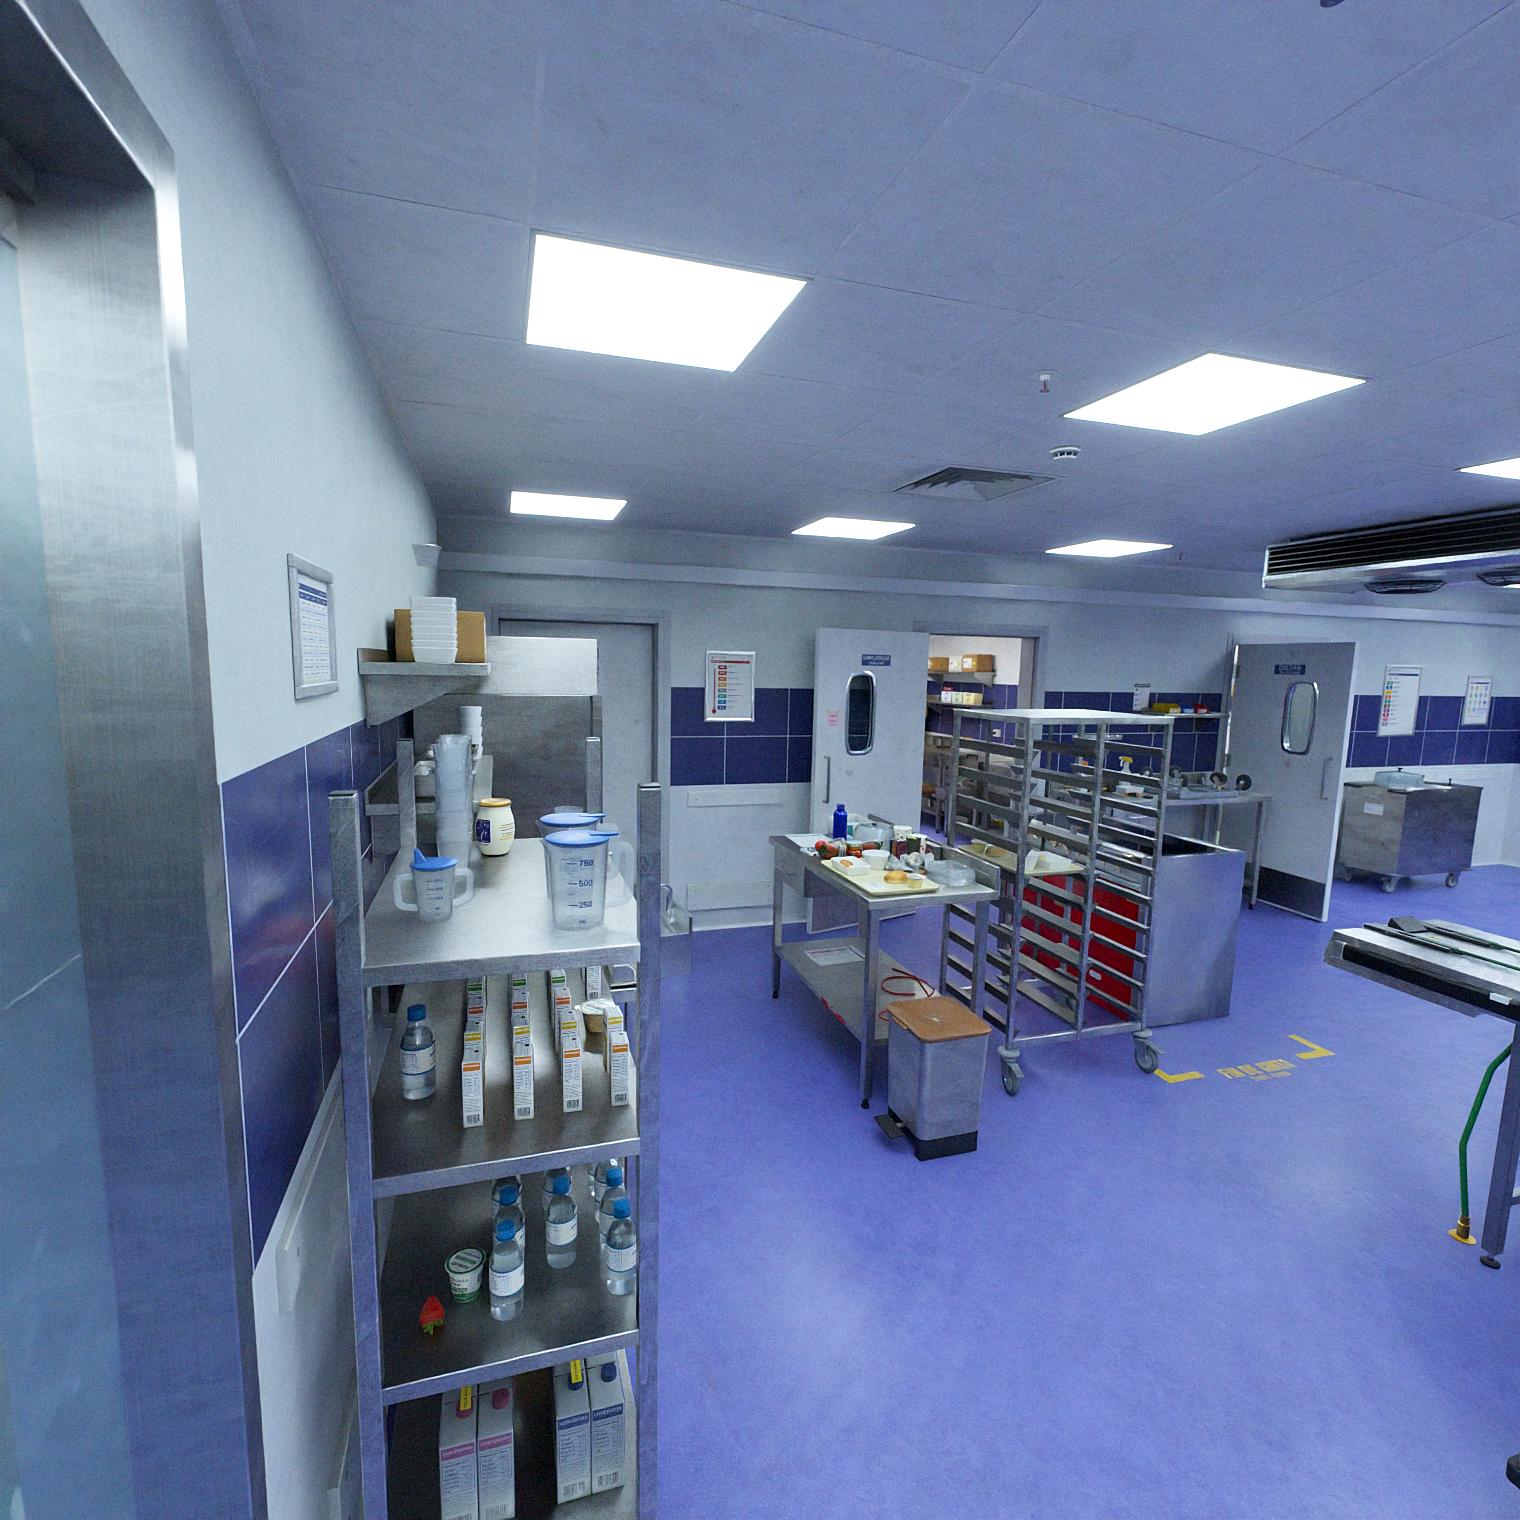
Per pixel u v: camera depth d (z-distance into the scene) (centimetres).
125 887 85.4
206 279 95.3
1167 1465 183.4
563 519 474.9
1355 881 710.9
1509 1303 233.2
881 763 552.5
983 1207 270.1
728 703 531.5
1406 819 658.9
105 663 82.2
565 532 486.3
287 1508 118.1
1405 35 104.3
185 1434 94.6
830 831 435.2
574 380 239.0
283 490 128.2
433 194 144.6
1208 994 416.8
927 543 537.5
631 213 149.4
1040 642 597.8
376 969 117.5
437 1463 154.6
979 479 356.2
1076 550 551.2
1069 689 612.8
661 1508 171.8
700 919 546.3
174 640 83.7
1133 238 154.4
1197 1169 293.2
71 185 76.3
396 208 149.3
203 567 92.3
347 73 115.0
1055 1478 179.9
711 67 112.4
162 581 82.7
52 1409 90.0
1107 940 380.1
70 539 79.9
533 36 107.5
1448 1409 199.0
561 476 364.0
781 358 218.5
